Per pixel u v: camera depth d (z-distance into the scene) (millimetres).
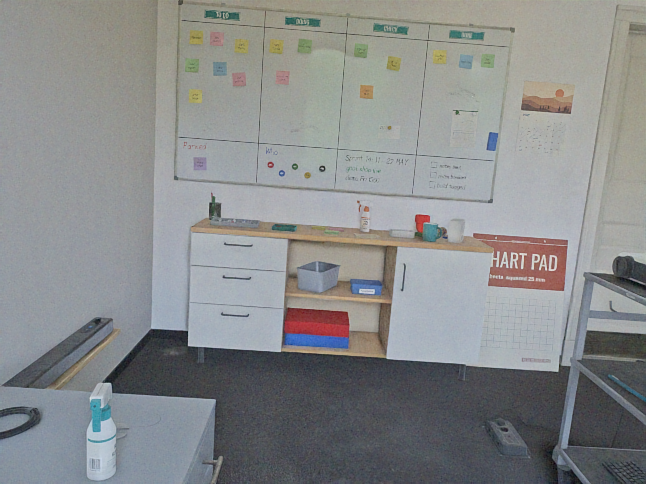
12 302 1719
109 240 2519
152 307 3296
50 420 1203
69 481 998
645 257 1772
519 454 2282
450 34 3032
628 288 1718
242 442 2232
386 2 3013
